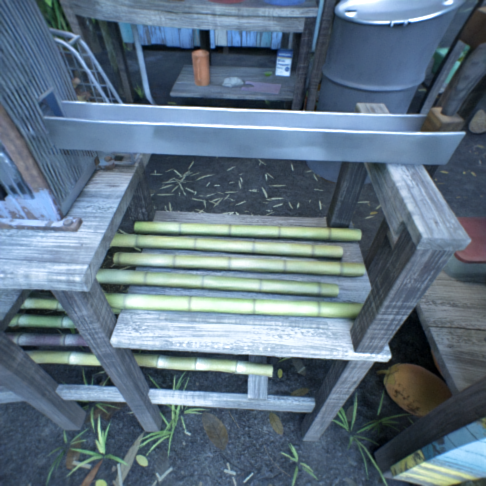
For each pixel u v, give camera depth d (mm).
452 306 718
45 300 937
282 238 720
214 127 418
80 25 1803
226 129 419
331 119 456
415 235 358
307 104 2008
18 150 395
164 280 608
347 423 968
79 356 824
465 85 392
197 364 817
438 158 435
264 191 1773
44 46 434
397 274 402
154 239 679
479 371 621
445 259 369
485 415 541
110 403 998
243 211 1654
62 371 1066
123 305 572
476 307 718
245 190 1779
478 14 611
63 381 1045
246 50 3551
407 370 968
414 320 1227
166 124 418
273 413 987
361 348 529
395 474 781
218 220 766
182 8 1690
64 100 469
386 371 1012
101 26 2286
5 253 443
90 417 971
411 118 450
